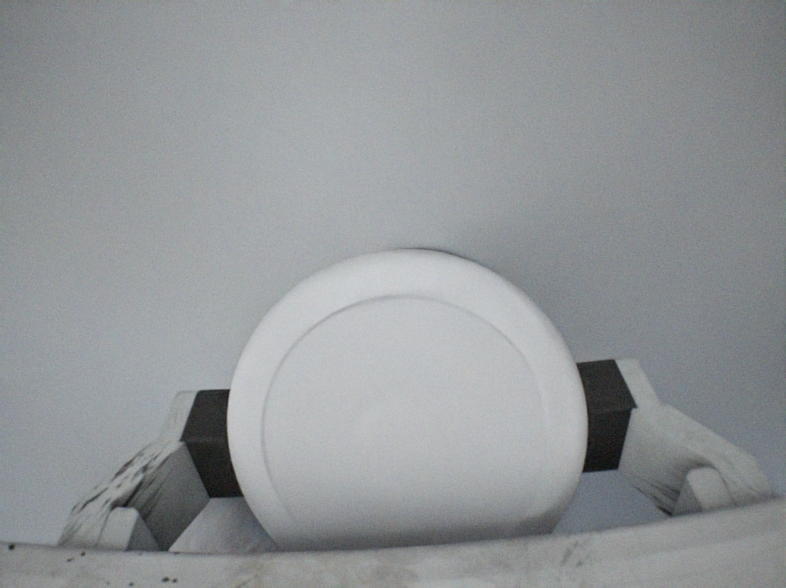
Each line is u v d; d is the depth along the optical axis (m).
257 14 0.230
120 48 0.235
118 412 0.245
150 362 0.242
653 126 0.221
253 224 0.235
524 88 0.224
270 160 0.233
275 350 0.104
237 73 0.232
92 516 0.091
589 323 0.227
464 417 0.103
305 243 0.234
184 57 0.233
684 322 0.224
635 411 0.104
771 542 0.068
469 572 0.071
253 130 0.233
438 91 0.226
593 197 0.224
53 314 0.244
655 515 0.230
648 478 0.106
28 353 0.247
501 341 0.102
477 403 0.103
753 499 0.082
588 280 0.227
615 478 0.230
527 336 0.101
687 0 0.216
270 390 0.105
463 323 0.102
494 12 0.223
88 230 0.241
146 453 0.105
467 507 0.104
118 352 0.243
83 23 0.236
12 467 0.251
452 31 0.225
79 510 0.092
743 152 0.219
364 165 0.230
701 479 0.087
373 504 0.105
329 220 0.233
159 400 0.243
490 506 0.104
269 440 0.106
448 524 0.104
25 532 0.253
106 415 0.245
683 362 0.225
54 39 0.237
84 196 0.240
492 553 0.074
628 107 0.221
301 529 0.106
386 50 0.227
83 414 0.246
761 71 0.216
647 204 0.223
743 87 0.217
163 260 0.239
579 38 0.221
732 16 0.215
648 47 0.219
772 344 0.222
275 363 0.104
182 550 0.200
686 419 0.100
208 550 0.199
